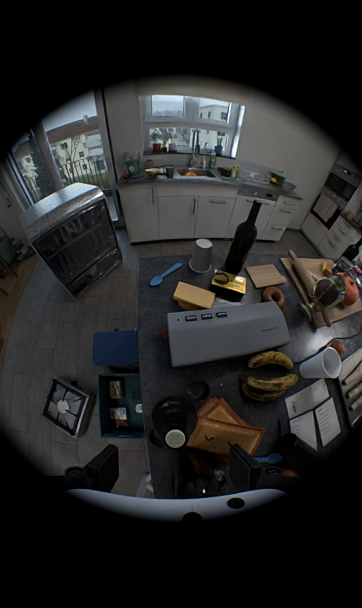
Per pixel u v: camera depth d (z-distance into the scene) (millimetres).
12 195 1254
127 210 1521
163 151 1455
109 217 1309
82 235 1175
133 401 1066
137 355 1017
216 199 1525
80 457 748
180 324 411
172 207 1575
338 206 1504
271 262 661
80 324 1407
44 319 1402
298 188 1789
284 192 1390
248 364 400
